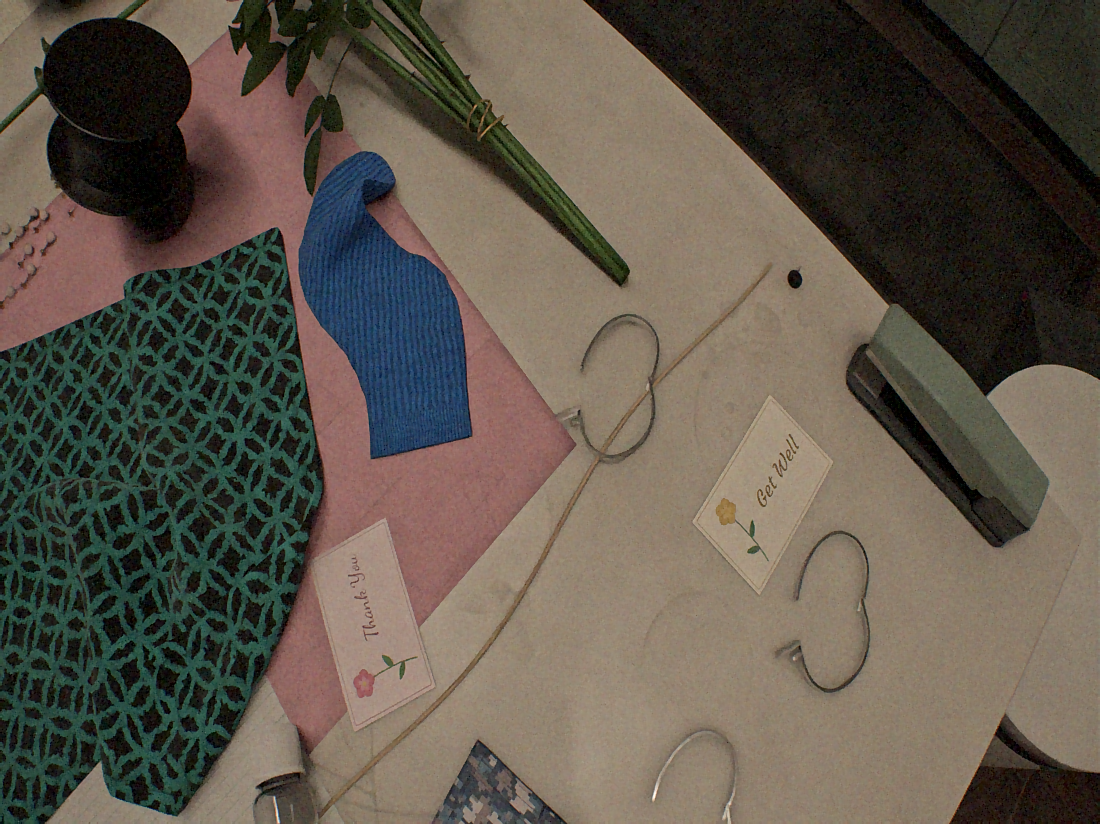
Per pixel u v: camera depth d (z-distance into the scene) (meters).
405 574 0.411
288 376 0.441
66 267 0.470
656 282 0.466
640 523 0.421
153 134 0.385
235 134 0.502
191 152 0.498
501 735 0.386
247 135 0.502
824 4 1.698
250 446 0.427
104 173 0.396
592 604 0.407
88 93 0.369
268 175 0.491
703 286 0.466
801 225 0.481
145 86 0.395
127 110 0.380
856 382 0.439
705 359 0.451
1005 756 0.628
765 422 0.439
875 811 0.372
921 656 0.398
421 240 0.474
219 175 0.491
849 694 0.392
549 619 0.405
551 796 0.377
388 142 0.498
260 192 0.486
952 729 0.385
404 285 0.460
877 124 1.588
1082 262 1.494
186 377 0.437
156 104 0.394
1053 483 0.616
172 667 0.378
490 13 0.535
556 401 0.442
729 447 0.435
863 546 0.417
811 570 0.413
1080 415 0.639
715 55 1.635
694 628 0.404
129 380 0.439
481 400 0.442
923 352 0.391
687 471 0.430
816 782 0.378
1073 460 0.623
